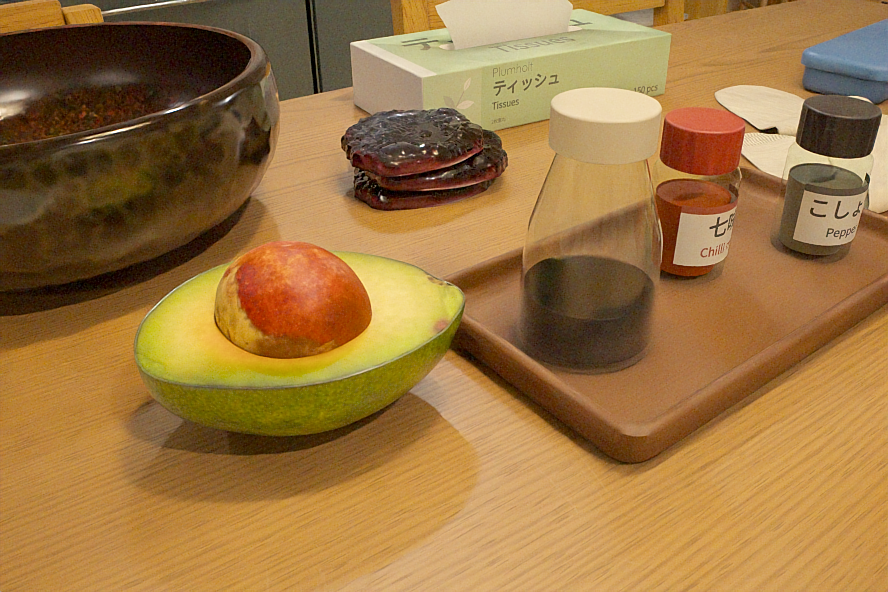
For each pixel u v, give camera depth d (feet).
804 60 2.093
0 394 1.033
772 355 0.992
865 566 0.775
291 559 0.797
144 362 0.849
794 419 0.970
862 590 0.750
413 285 0.981
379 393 0.861
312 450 0.936
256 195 1.574
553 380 0.952
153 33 1.621
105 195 1.059
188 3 5.460
